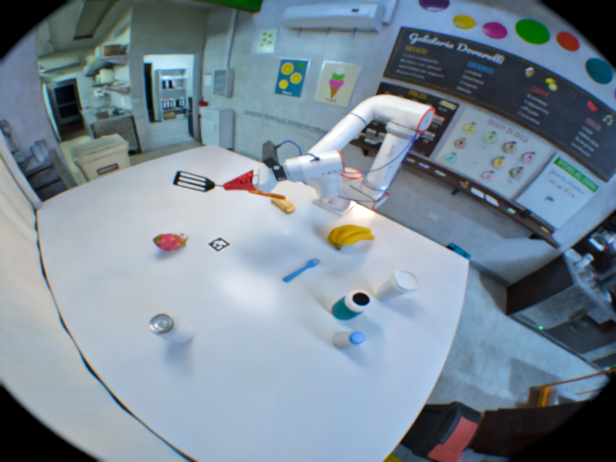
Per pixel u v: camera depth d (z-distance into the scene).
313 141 2.396
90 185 0.839
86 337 0.331
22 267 0.306
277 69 1.971
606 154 0.585
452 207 1.863
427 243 0.913
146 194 0.861
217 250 0.691
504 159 1.280
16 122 0.638
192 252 0.662
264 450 0.213
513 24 0.466
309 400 0.349
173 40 1.821
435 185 1.855
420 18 0.863
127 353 0.345
